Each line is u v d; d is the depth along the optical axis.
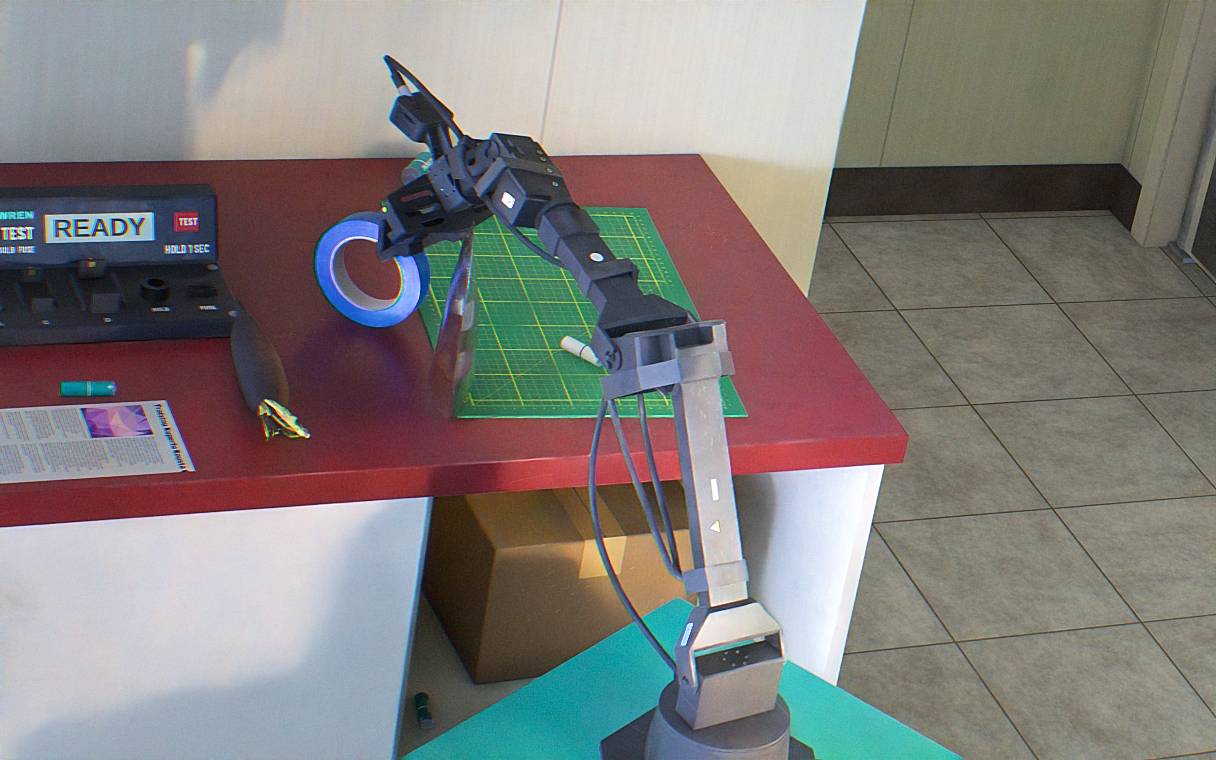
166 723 2.998
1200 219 5.767
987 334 5.387
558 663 3.384
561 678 2.977
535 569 3.301
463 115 3.520
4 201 3.050
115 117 3.320
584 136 3.610
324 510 2.958
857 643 4.468
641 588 3.389
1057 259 5.708
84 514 2.814
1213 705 4.544
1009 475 4.984
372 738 3.127
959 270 5.576
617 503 3.392
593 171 3.588
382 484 2.952
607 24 3.548
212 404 2.970
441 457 2.984
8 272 3.051
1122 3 5.712
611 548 3.338
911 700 4.375
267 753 3.074
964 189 5.756
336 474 2.921
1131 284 5.690
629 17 3.558
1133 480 5.064
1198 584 4.829
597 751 2.891
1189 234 5.806
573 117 3.590
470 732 2.871
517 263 3.349
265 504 2.901
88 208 3.091
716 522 2.817
